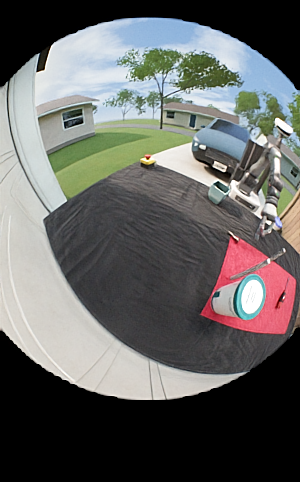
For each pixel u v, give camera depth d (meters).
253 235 0.351
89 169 2.344
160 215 0.426
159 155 2.972
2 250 0.065
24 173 0.415
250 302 0.098
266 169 0.449
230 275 0.250
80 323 0.136
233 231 0.373
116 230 0.372
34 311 0.053
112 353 0.088
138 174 0.635
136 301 0.220
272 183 0.222
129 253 0.318
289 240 0.693
